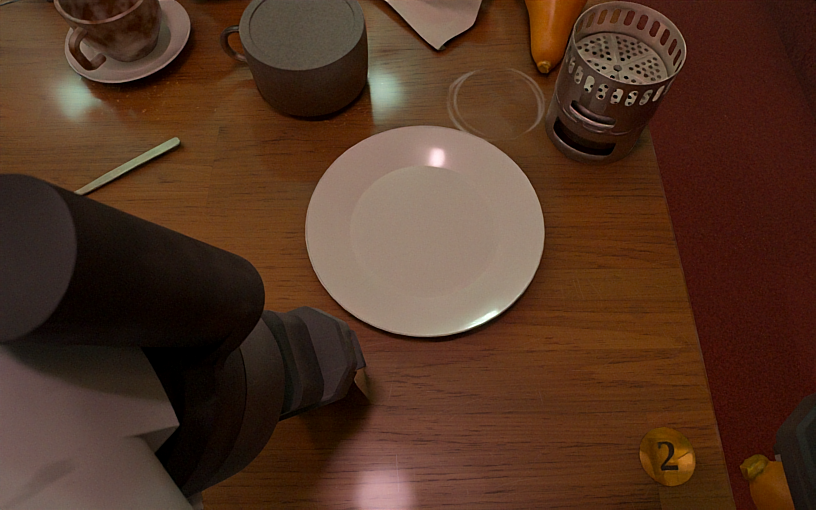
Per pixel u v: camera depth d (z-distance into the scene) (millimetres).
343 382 305
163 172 510
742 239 818
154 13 529
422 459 406
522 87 556
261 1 506
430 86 556
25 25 588
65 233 108
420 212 487
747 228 826
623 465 405
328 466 404
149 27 528
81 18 542
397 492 397
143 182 506
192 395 183
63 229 108
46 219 109
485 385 429
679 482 399
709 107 923
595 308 457
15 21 590
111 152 520
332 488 397
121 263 121
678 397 426
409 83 557
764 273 794
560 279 468
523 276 452
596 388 429
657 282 467
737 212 837
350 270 459
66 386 131
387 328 431
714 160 877
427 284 458
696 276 792
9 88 552
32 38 581
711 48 980
